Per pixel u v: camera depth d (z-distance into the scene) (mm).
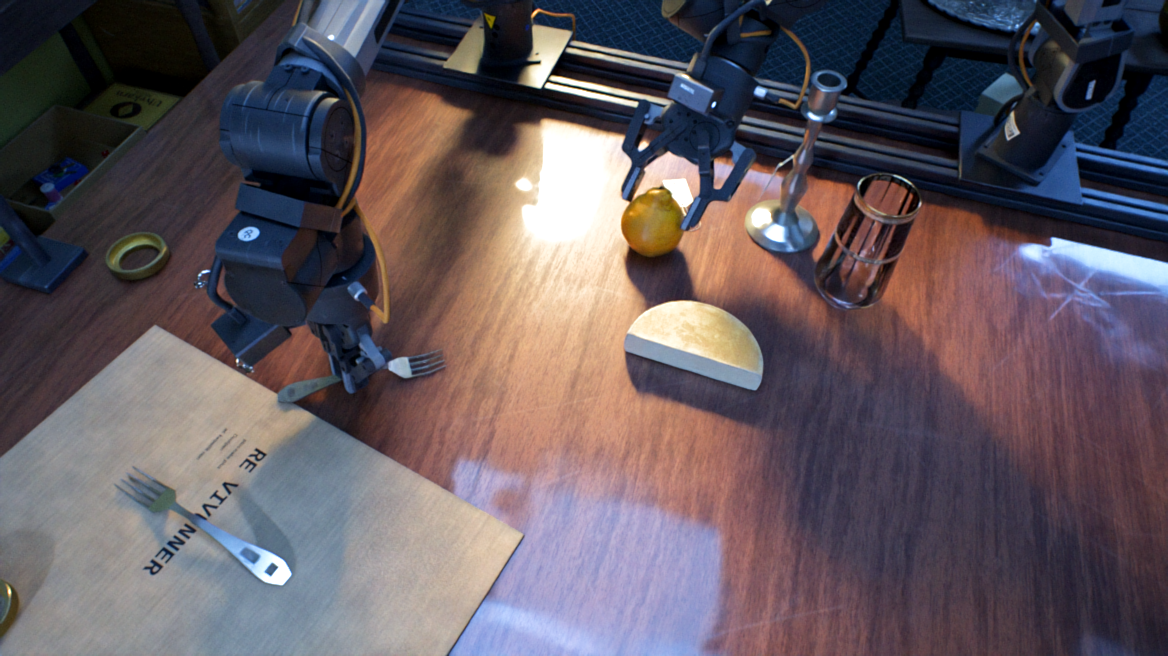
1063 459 713
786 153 951
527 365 759
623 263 845
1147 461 714
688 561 643
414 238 859
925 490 689
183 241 846
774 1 714
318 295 536
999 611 626
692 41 2654
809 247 868
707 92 701
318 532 645
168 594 611
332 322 615
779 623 615
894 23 2761
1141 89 1504
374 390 736
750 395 745
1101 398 755
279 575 619
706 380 754
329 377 728
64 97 1981
